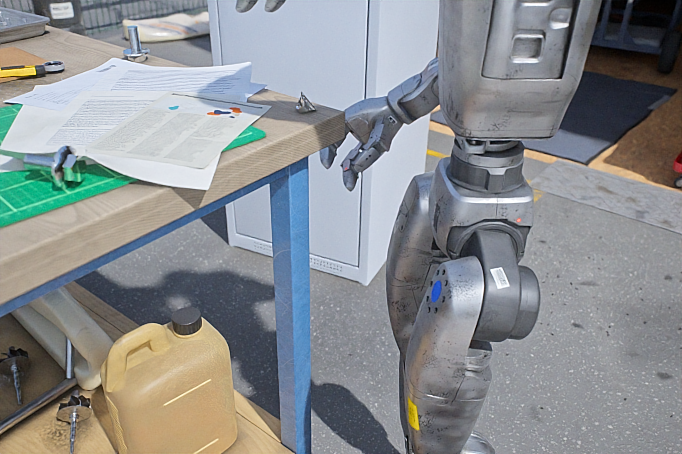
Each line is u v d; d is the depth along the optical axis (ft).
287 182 2.644
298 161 2.634
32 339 4.333
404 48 5.421
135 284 6.007
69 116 2.459
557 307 5.798
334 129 2.598
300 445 3.523
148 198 1.928
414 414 2.514
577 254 6.599
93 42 3.536
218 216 7.185
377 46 4.858
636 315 5.713
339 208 5.761
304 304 3.054
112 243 1.872
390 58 5.157
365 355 5.190
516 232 2.409
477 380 2.370
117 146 2.212
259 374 4.978
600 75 12.274
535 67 1.961
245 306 5.737
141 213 1.923
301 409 3.390
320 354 5.192
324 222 5.918
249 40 5.347
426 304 2.383
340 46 4.997
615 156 8.865
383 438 4.442
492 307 2.197
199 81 2.915
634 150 9.066
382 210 5.935
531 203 2.360
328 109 2.634
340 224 5.843
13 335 4.366
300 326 3.093
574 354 5.241
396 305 3.176
